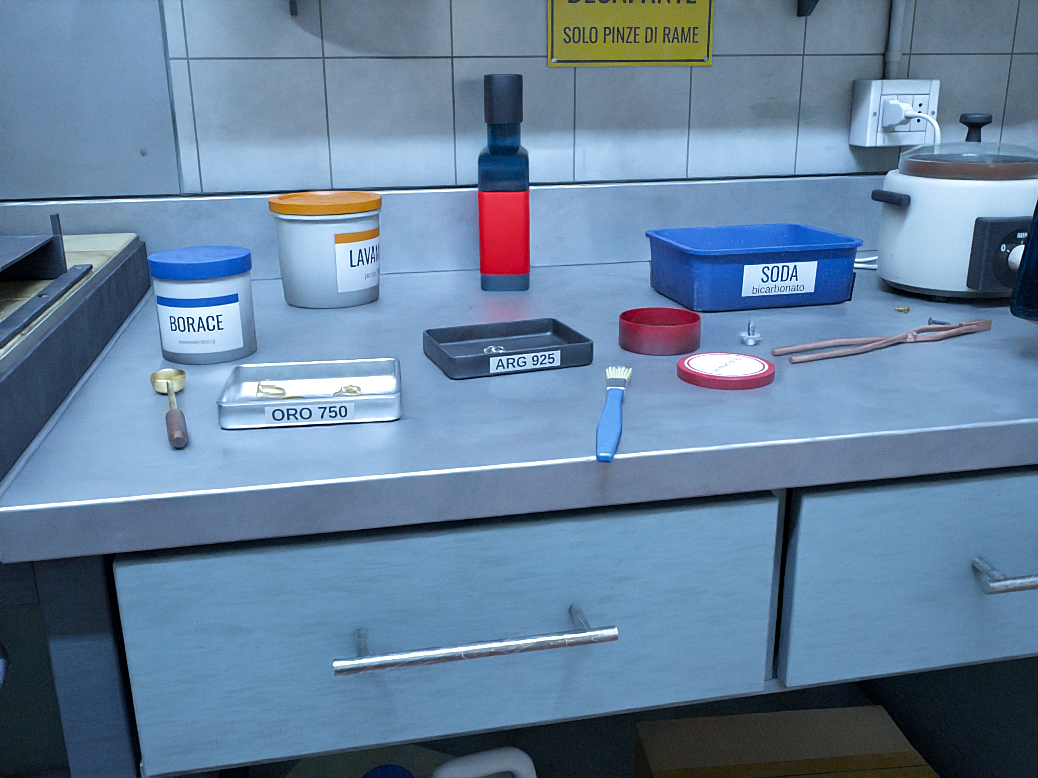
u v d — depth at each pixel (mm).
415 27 1129
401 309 1005
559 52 1168
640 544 638
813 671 699
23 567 581
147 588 579
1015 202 955
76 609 590
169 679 599
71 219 1097
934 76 1276
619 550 636
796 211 1270
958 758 1239
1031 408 689
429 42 1137
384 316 976
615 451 610
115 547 563
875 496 664
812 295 993
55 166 1098
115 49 1075
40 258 827
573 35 1165
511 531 616
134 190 1122
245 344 834
